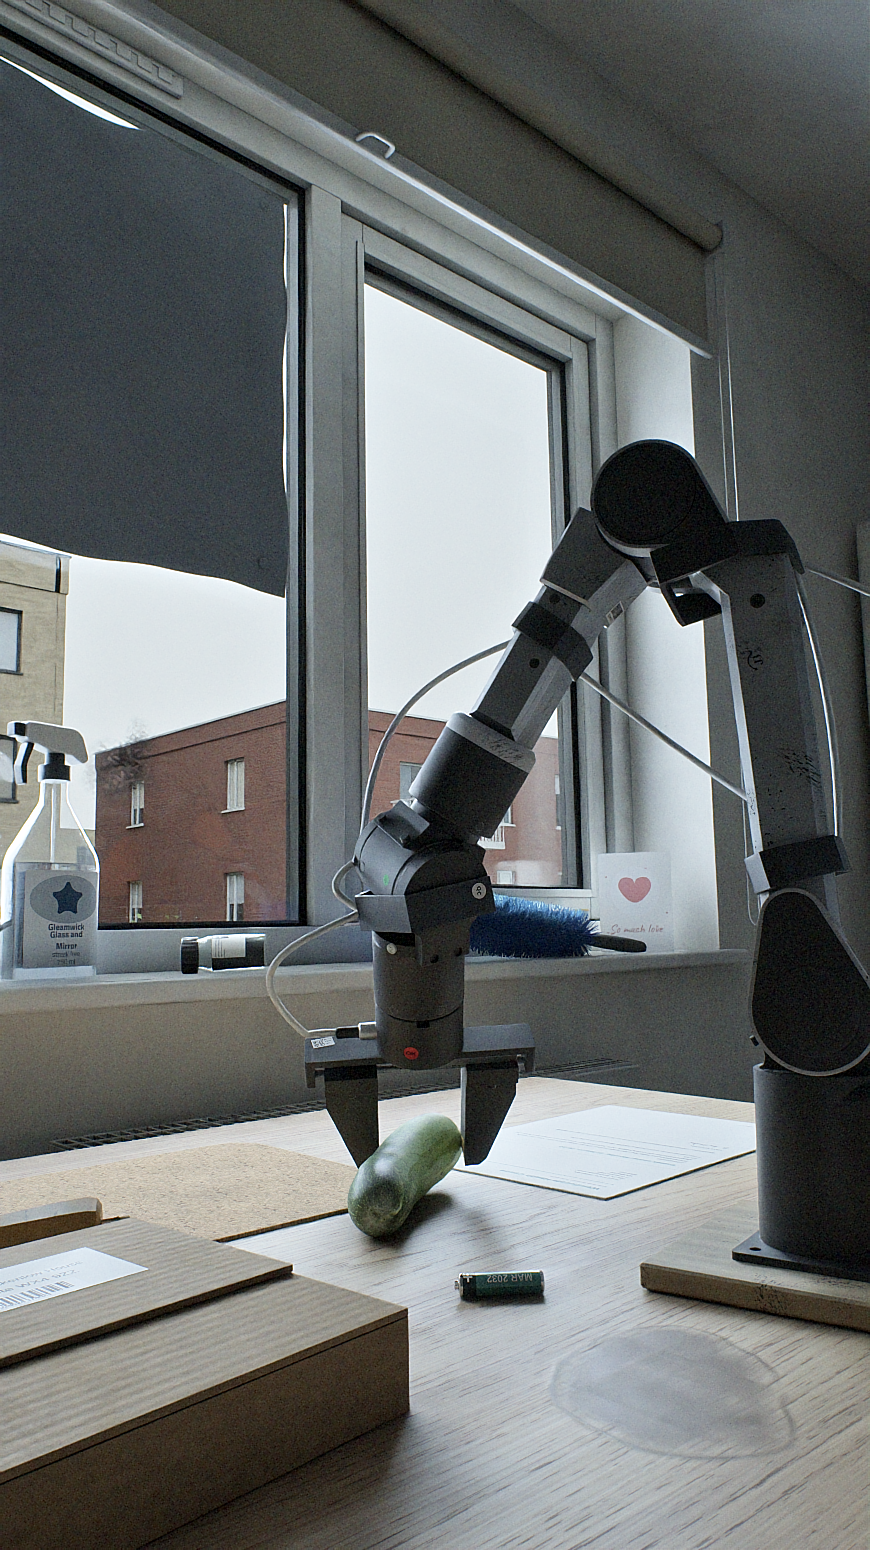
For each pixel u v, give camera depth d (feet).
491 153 5.390
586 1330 1.590
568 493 6.689
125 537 4.521
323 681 5.097
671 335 6.324
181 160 4.891
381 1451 1.236
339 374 5.371
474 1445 1.246
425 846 2.057
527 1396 1.373
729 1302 1.673
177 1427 1.093
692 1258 1.780
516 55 5.709
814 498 7.452
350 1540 1.059
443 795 2.062
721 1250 1.820
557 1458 1.213
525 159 5.572
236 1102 3.917
